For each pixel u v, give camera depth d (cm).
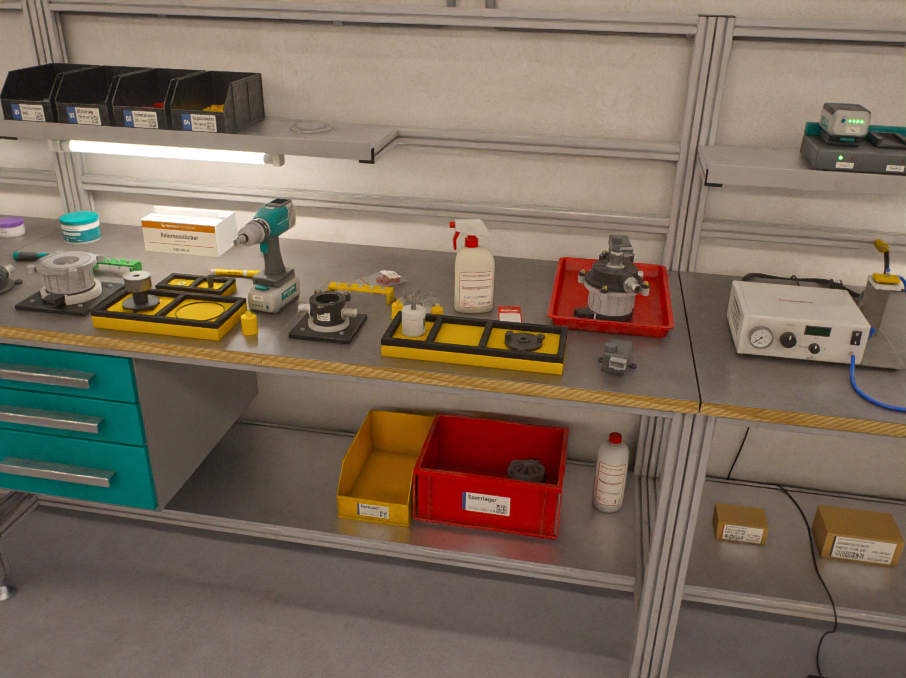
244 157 203.7
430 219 231.3
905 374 165.7
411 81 215.4
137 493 198.4
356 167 228.8
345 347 172.0
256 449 254.1
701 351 173.5
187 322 173.0
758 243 216.6
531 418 253.6
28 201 254.2
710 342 177.6
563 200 221.6
